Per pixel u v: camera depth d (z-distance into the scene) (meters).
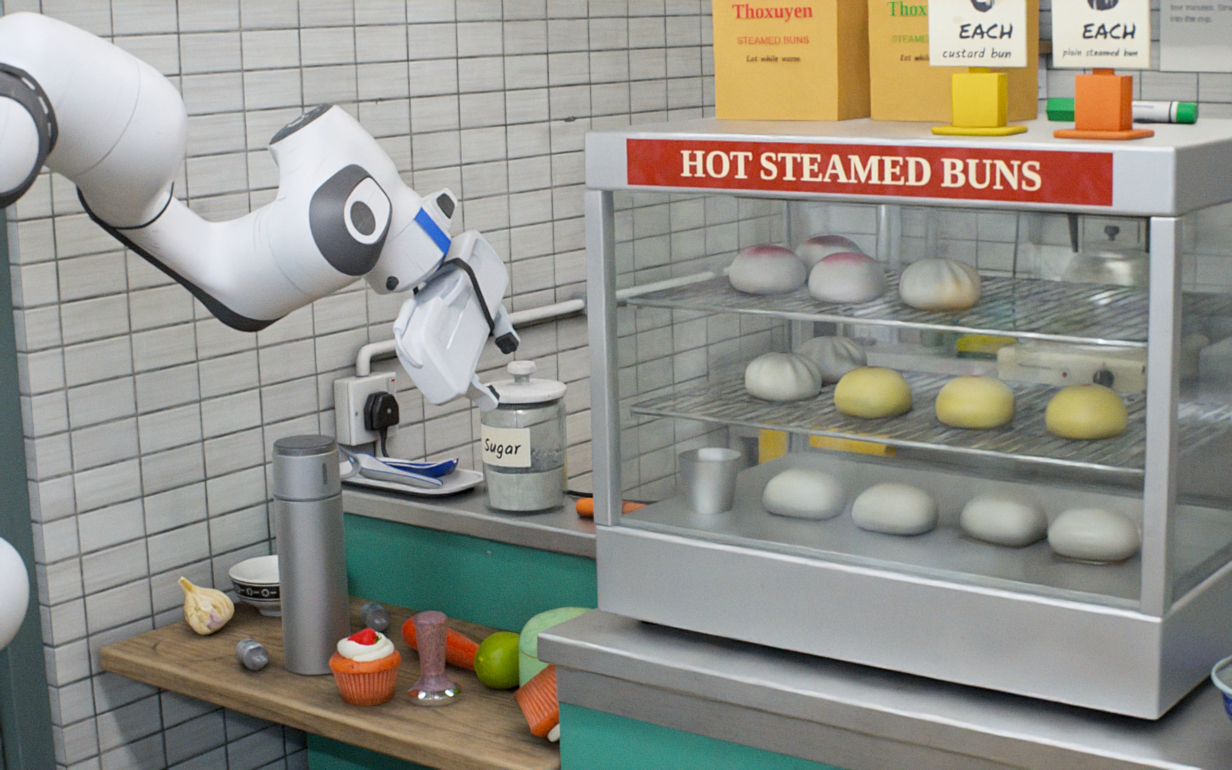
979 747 1.539
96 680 2.248
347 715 1.992
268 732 2.486
